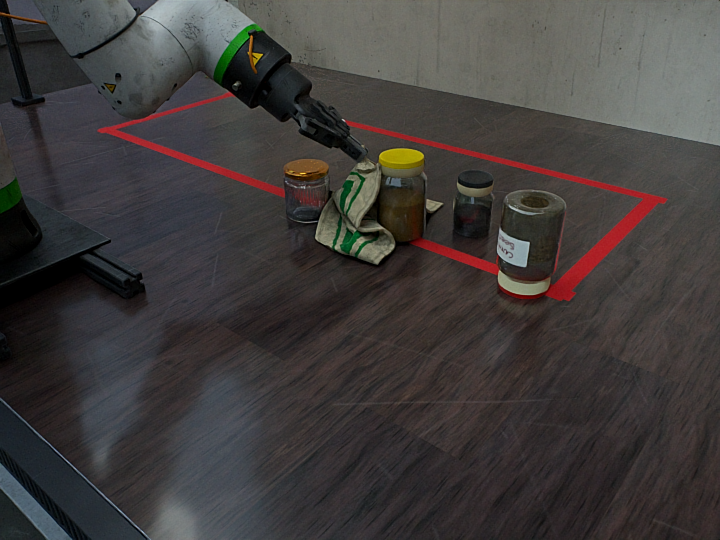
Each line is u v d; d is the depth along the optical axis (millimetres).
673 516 543
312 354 737
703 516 543
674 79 1415
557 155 1279
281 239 982
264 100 920
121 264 860
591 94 1541
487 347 746
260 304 828
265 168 1234
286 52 918
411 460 599
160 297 845
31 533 1367
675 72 1408
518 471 587
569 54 1534
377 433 629
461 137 1377
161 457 605
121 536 535
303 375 706
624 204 1078
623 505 553
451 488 571
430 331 774
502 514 546
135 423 644
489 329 776
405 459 600
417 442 618
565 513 547
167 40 858
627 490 567
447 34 1713
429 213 1056
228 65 898
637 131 1399
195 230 1011
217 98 1655
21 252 868
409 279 877
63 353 744
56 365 725
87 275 895
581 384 688
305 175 981
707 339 755
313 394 679
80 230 935
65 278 889
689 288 851
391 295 843
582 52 1514
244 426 639
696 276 877
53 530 1094
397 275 887
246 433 631
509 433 628
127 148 1338
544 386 686
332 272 896
